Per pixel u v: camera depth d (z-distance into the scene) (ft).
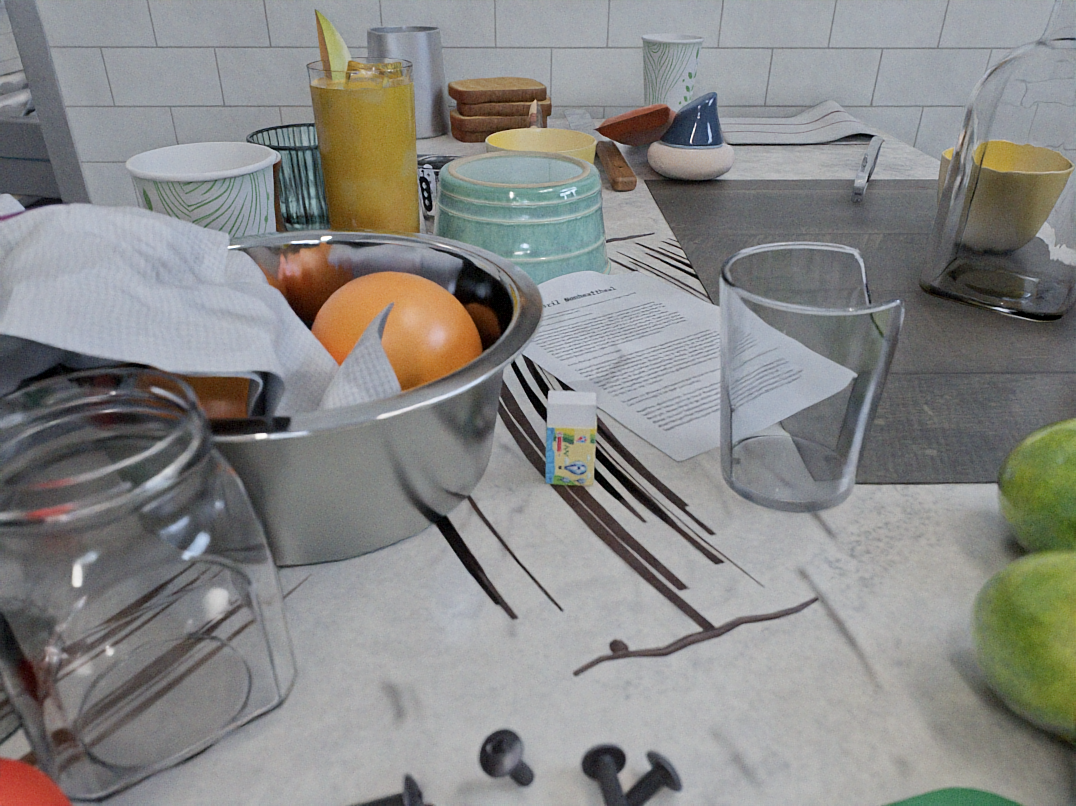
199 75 3.610
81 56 3.560
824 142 3.229
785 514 1.151
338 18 3.507
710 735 0.832
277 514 0.982
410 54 3.122
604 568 1.051
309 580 1.029
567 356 1.575
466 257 1.334
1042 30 3.596
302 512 0.985
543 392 1.455
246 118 3.708
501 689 0.881
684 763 0.803
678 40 3.209
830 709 0.860
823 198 2.535
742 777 0.790
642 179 2.747
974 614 0.828
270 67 3.600
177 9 3.475
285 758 0.806
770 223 2.310
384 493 1.016
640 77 3.657
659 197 2.538
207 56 3.572
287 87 3.644
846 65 3.651
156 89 3.636
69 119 3.693
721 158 2.620
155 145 3.760
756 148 3.160
